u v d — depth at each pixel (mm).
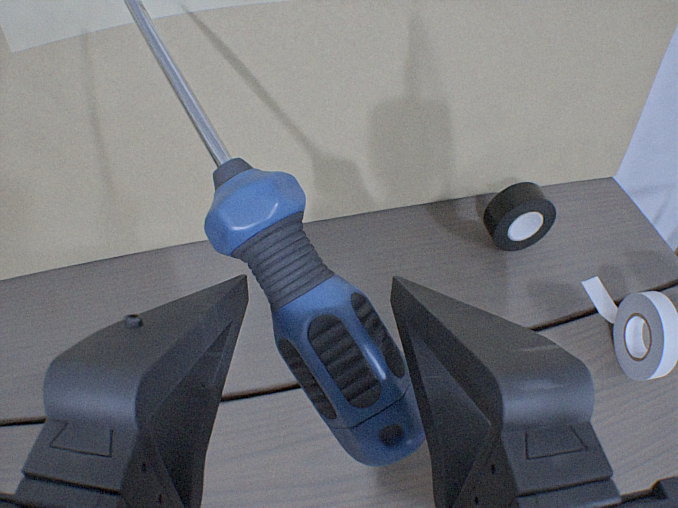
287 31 231
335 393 124
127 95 236
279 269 130
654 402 234
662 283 299
